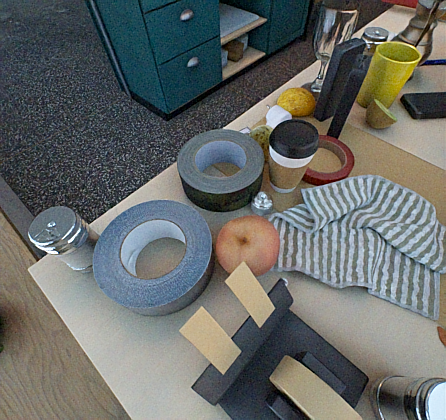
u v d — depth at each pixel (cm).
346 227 36.8
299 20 227.4
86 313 31.1
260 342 24.3
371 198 39.0
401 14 77.2
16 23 278.0
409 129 49.0
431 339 29.4
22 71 225.6
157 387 27.1
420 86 56.7
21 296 71.2
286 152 32.0
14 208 113.8
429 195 40.4
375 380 27.3
